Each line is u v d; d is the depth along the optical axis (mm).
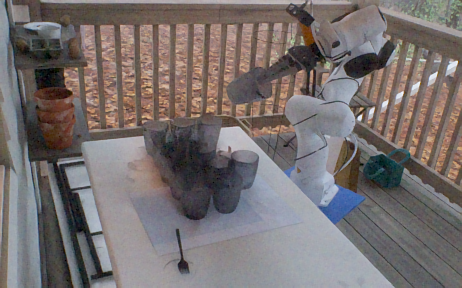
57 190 2592
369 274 1116
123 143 1634
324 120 1553
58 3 2547
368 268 1135
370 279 1101
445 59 2687
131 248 1136
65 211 2373
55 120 1738
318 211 1342
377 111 3293
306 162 1653
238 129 1814
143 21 2774
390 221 2640
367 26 1204
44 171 2500
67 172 2772
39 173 2523
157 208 1293
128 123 4988
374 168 3047
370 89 3331
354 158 2772
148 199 1330
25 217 1510
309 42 1221
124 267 1074
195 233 1206
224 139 1724
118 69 2887
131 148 1604
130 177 1433
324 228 1270
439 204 2844
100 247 2190
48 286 2001
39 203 2426
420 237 2524
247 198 1374
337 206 1725
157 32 2876
